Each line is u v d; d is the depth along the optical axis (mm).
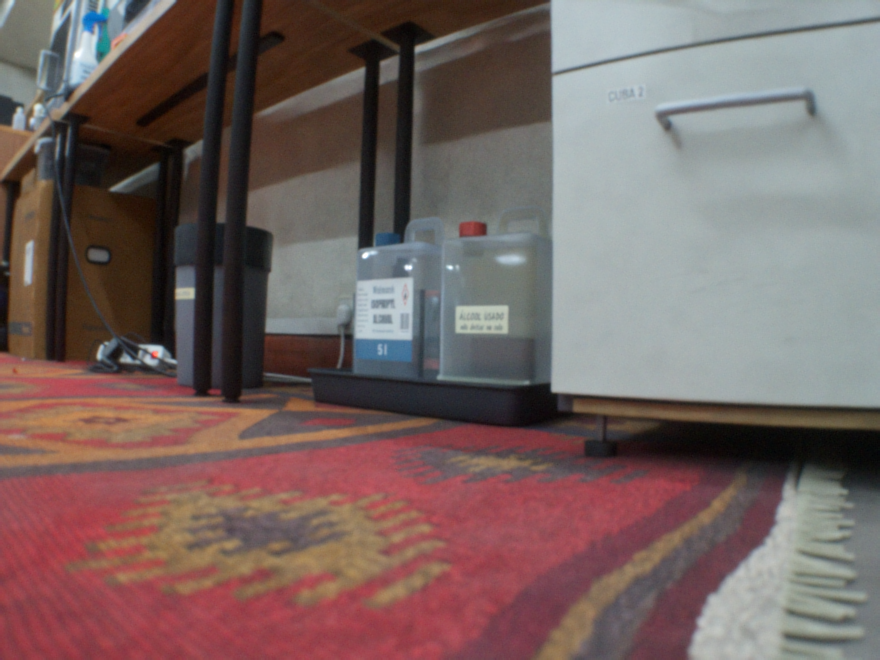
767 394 473
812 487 447
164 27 1266
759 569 278
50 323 1787
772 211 474
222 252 1224
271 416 842
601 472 538
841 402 432
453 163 1402
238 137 990
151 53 1387
